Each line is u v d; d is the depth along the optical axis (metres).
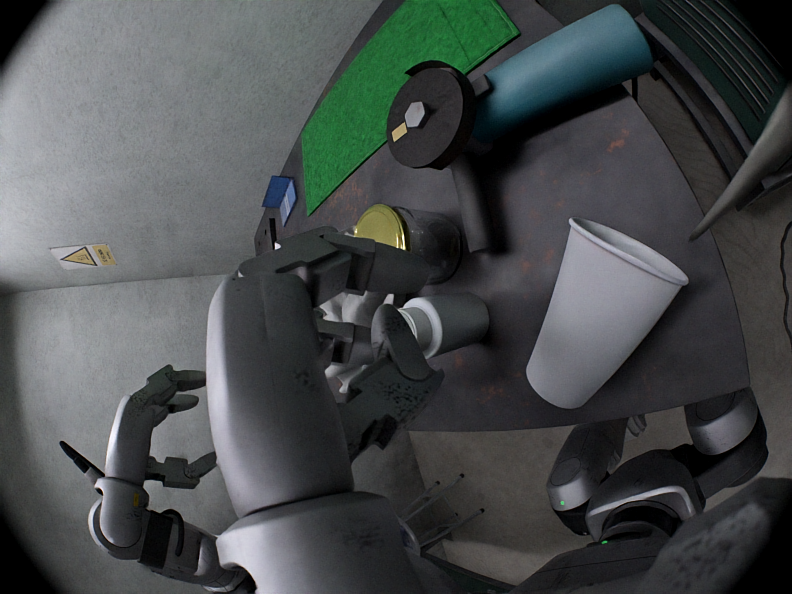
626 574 0.096
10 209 0.350
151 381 0.218
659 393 0.161
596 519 0.215
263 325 0.081
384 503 0.064
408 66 0.339
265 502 0.056
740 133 0.260
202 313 1.254
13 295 0.615
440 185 0.328
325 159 0.543
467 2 0.243
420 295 0.371
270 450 0.063
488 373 0.297
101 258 0.805
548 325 0.184
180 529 0.148
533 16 0.194
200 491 0.949
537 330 0.251
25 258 0.534
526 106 0.191
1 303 0.556
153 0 0.219
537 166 0.233
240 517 0.060
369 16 0.421
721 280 0.122
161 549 0.124
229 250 1.175
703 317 0.134
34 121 0.243
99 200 0.571
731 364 0.114
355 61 0.441
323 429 0.073
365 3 0.389
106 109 0.358
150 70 0.345
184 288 1.232
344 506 0.057
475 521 1.288
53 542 0.373
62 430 0.645
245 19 0.346
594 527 0.215
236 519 0.984
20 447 0.457
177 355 1.118
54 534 0.399
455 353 0.332
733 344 0.114
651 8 0.271
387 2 0.361
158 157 0.566
